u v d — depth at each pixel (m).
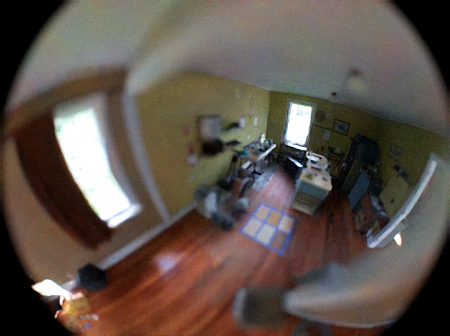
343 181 2.503
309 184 1.893
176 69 0.465
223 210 2.335
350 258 1.064
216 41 0.230
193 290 1.011
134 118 1.018
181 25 0.215
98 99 0.633
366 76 0.497
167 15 0.239
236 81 2.153
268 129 4.273
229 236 1.826
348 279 0.243
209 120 1.711
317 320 0.427
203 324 0.606
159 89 1.137
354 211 1.944
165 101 1.264
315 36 0.130
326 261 1.193
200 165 2.171
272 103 3.771
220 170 2.742
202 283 1.116
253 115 3.175
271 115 3.981
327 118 2.829
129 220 1.259
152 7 0.184
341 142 2.779
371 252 0.939
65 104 0.346
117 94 0.785
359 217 1.506
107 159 0.908
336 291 0.253
